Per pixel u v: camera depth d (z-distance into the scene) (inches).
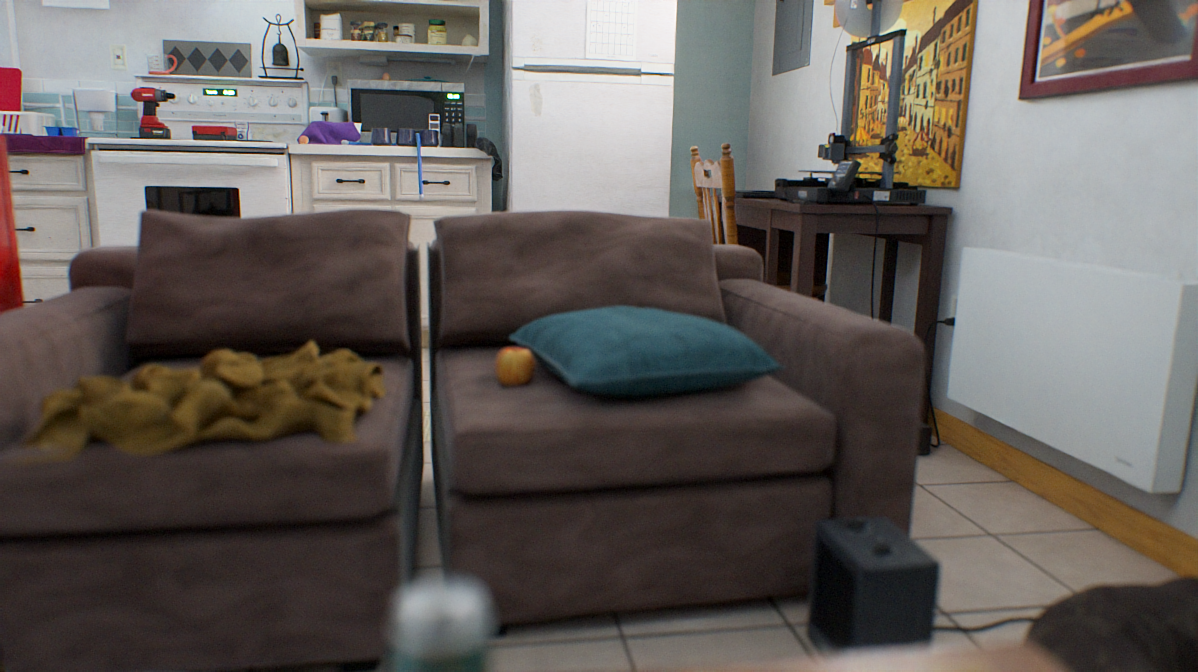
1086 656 47.27
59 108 152.77
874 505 61.57
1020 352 85.56
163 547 49.68
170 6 152.87
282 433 50.83
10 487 46.86
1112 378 73.55
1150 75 72.14
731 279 87.55
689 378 59.98
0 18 147.10
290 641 51.90
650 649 57.90
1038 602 65.46
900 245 115.29
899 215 101.30
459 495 57.11
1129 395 71.70
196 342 67.64
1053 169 85.55
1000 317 88.66
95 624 49.76
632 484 59.57
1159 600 51.72
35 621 49.17
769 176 163.35
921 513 82.28
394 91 145.81
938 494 87.28
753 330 76.12
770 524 60.82
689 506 59.06
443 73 162.88
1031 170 88.83
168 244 68.86
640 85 140.69
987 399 90.99
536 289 74.98
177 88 153.25
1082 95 81.48
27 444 48.77
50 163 133.09
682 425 57.42
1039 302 82.69
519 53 136.98
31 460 47.44
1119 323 72.70
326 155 140.14
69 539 49.21
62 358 58.38
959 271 101.78
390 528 52.19
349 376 59.40
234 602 50.91
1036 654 28.20
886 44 116.83
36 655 49.59
